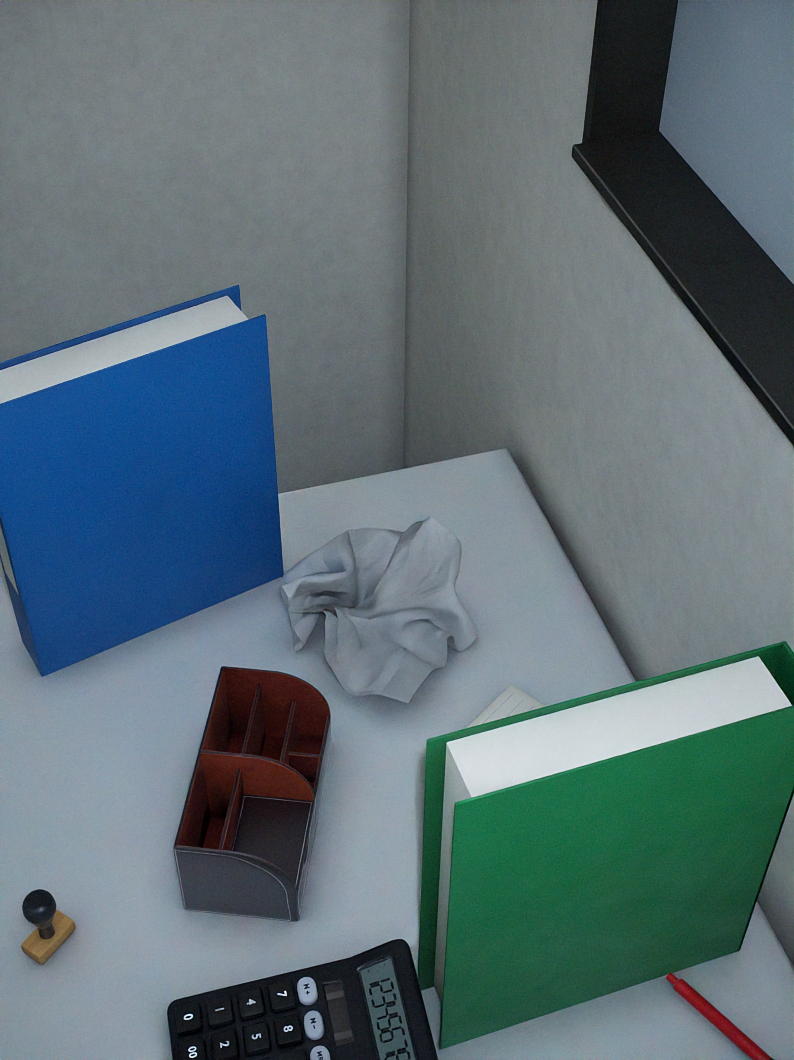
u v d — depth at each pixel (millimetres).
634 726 875
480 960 967
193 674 1290
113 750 1229
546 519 1441
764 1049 1044
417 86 1604
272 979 1058
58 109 1530
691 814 928
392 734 1244
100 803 1190
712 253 1049
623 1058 1037
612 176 1125
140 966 1085
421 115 1612
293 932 1107
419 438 1920
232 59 1551
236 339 1164
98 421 1140
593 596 1388
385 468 2037
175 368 1148
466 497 1461
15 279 1652
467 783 843
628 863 944
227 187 1655
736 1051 1042
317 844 1164
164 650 1310
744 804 943
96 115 1547
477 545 1411
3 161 1550
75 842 1163
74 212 1617
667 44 1124
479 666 1300
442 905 979
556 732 871
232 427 1222
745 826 964
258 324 1167
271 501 1305
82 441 1143
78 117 1542
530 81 1274
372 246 1772
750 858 999
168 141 1593
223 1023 1033
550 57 1218
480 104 1414
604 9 1087
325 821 1180
